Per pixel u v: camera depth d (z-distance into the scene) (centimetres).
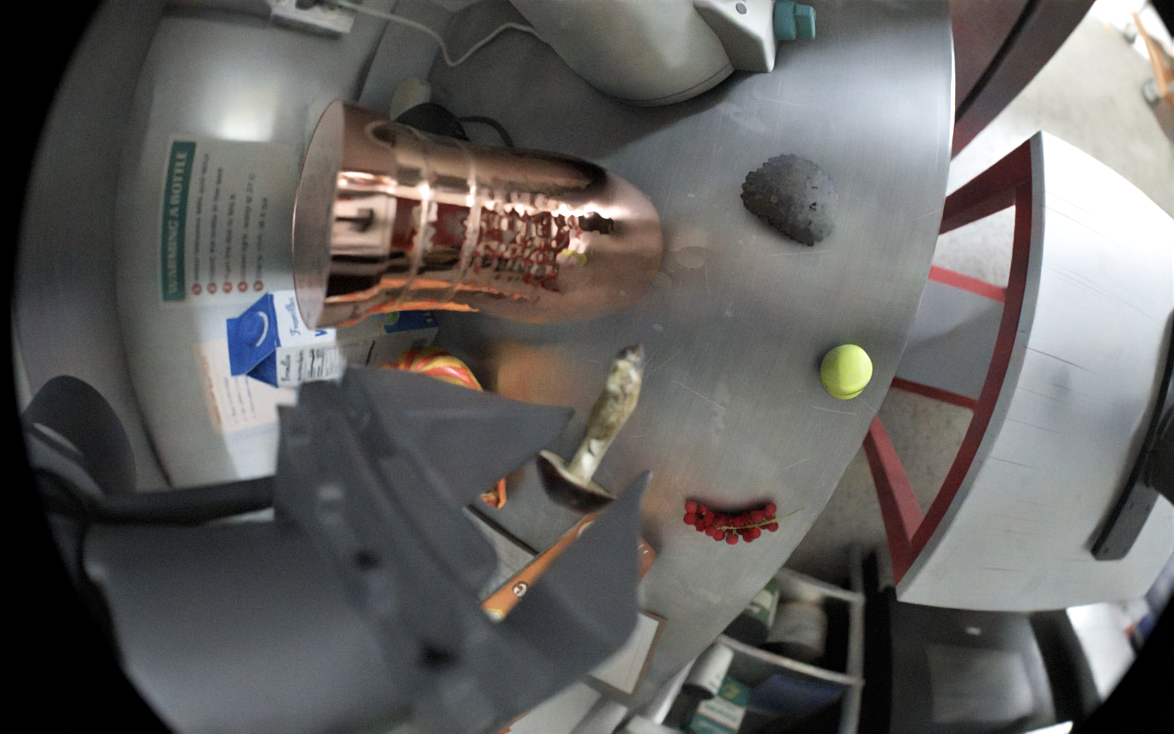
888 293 16.5
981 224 66.6
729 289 21.2
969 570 11.6
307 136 27.9
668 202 22.6
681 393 23.3
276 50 18.7
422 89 29.4
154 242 13.3
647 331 24.2
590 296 17.9
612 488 26.8
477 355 33.3
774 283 19.9
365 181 7.3
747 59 16.2
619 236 17.5
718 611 22.9
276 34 17.5
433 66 36.1
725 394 21.9
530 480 31.5
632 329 24.7
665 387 23.9
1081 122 33.2
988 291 54.2
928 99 13.4
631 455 25.6
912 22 12.5
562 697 33.2
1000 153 58.6
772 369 20.3
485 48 30.7
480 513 36.7
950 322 53.6
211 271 21.7
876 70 14.8
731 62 17.2
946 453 75.7
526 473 31.6
